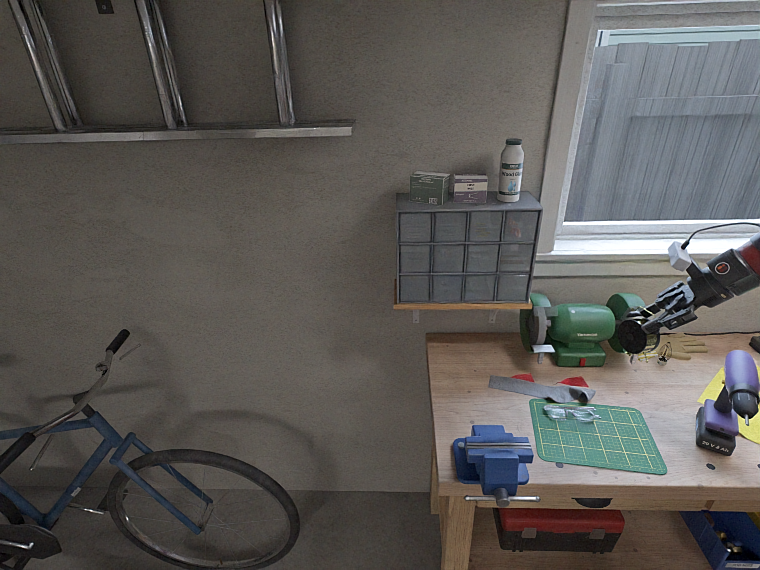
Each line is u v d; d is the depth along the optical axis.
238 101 1.236
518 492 1.048
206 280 1.521
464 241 1.246
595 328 1.327
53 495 2.060
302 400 1.774
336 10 1.121
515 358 1.440
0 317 1.631
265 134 1.138
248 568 1.702
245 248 1.456
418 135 1.261
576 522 1.444
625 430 1.161
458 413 1.234
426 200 1.234
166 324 1.618
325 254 1.455
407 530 1.863
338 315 1.570
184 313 1.591
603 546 1.491
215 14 1.136
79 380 1.768
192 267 1.498
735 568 1.441
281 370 1.703
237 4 1.123
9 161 1.344
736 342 1.481
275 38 1.048
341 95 1.218
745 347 1.456
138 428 1.889
